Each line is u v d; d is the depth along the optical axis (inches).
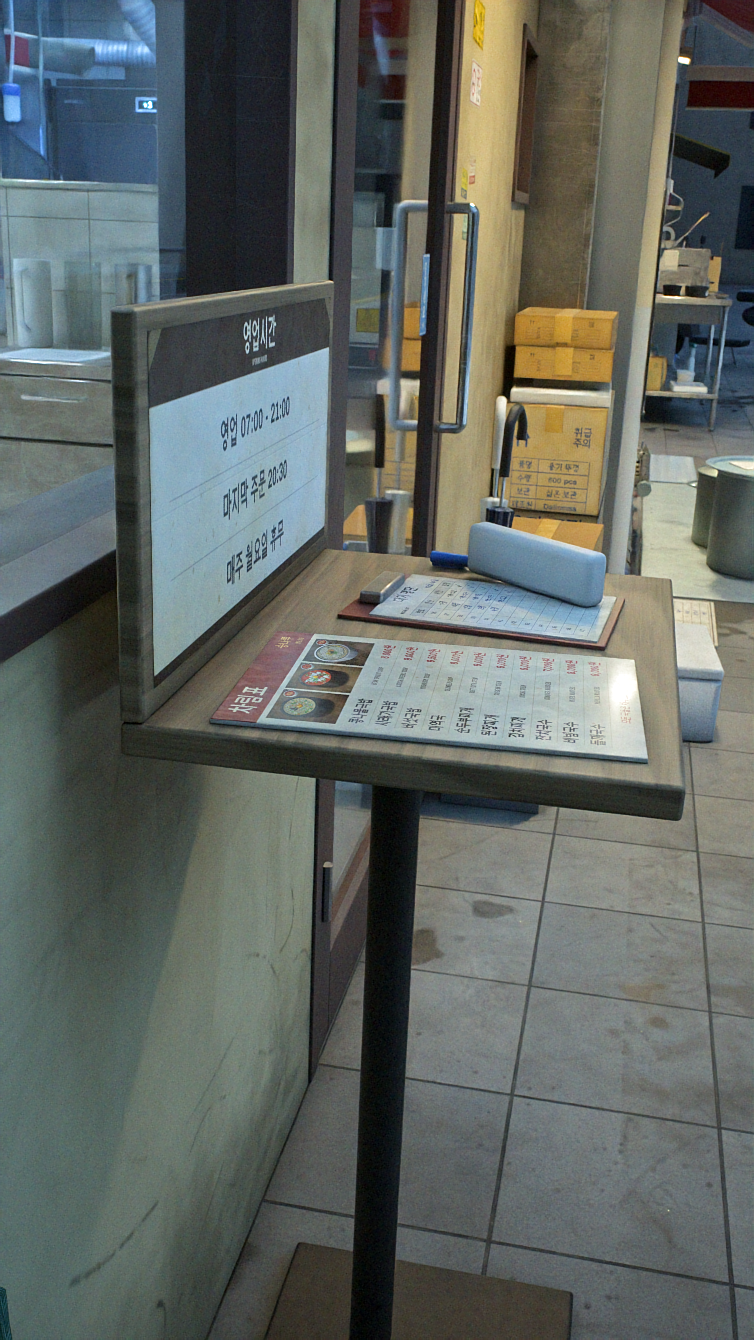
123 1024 43.24
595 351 139.48
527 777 32.79
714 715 128.04
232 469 39.97
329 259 60.59
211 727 34.63
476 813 111.53
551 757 33.56
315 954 72.93
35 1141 36.94
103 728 38.85
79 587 35.09
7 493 135.73
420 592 47.38
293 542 48.40
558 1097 75.30
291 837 64.95
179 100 50.96
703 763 124.13
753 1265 63.52
